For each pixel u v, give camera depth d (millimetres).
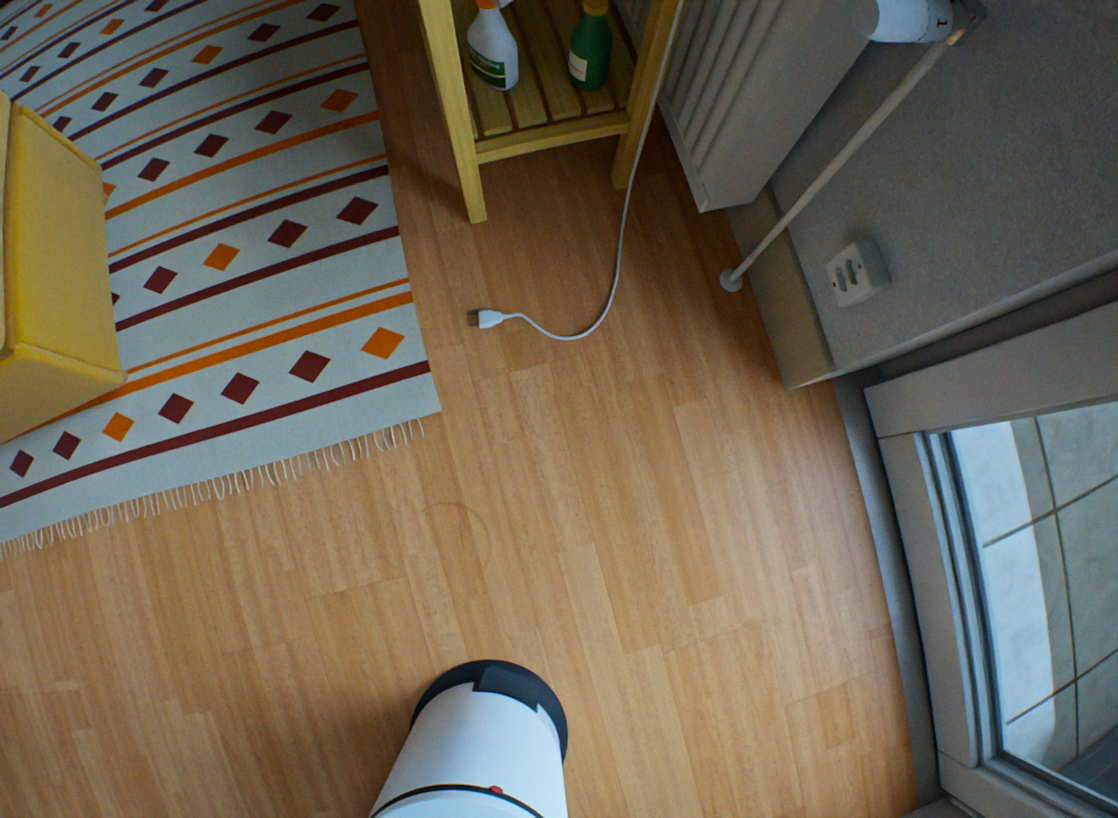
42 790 944
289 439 1032
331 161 1086
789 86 596
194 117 1094
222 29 1119
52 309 795
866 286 695
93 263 940
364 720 990
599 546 1030
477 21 732
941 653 943
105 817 946
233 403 1036
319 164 1085
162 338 1045
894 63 540
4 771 942
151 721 975
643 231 1087
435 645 1007
